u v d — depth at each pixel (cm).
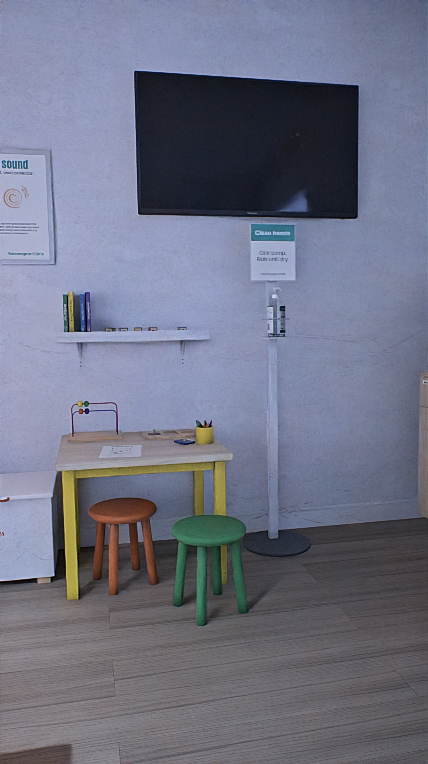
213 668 171.8
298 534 275.0
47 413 259.9
